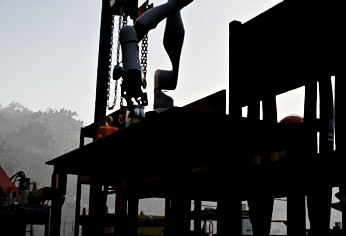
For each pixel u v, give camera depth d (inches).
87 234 110.66
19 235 278.77
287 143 74.73
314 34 85.64
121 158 106.68
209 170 106.72
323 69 82.76
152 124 73.92
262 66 97.63
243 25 105.05
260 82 97.59
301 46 88.27
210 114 67.21
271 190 90.72
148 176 119.53
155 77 93.83
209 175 106.47
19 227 279.54
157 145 90.43
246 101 100.91
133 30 81.27
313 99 88.83
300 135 75.60
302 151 75.25
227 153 91.84
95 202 123.95
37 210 281.52
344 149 73.92
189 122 67.41
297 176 74.04
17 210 284.33
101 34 133.11
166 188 122.65
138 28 83.51
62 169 112.79
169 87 93.51
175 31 88.69
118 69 78.52
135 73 78.78
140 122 73.83
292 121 199.31
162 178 125.14
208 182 106.47
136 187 125.33
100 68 130.56
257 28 100.55
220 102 105.43
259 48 99.18
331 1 82.81
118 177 124.52
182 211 64.74
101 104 129.00
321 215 82.23
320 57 83.71
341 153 74.35
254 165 96.05
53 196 116.03
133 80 78.61
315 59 84.74
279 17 94.71
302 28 88.57
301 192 73.88
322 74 82.84
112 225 160.77
